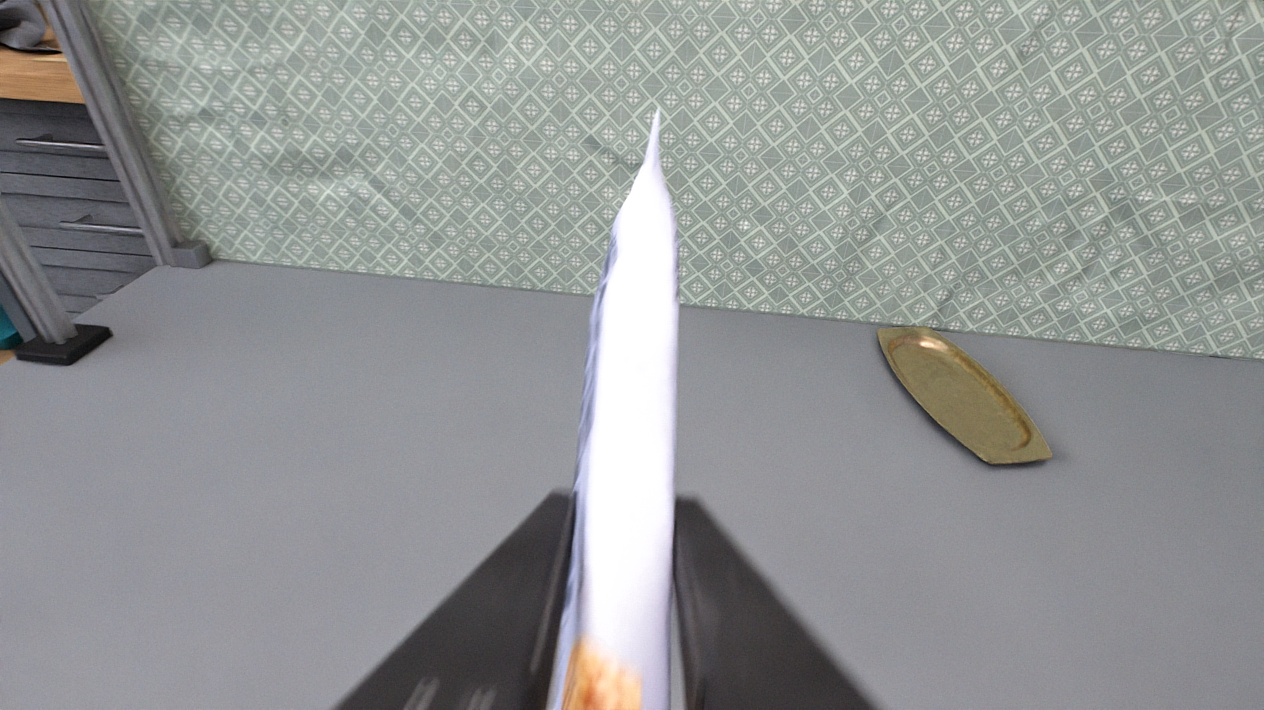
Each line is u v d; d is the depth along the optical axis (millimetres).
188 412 640
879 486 580
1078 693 435
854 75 644
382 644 451
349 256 854
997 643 462
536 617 88
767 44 640
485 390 677
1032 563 517
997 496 573
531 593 93
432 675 76
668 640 105
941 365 727
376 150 765
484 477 579
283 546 515
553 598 93
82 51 720
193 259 860
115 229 1153
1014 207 692
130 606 471
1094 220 688
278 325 766
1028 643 462
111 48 744
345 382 683
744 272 782
